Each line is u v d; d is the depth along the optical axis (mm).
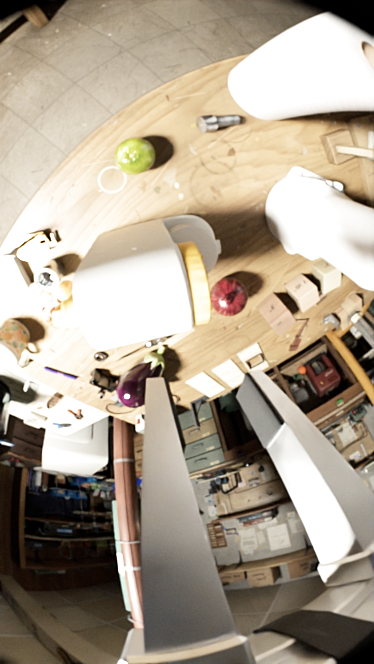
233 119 178
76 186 242
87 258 220
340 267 214
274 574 928
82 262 214
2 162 542
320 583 584
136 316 192
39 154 593
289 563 896
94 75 343
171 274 182
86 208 272
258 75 87
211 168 253
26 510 1459
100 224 297
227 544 1503
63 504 1889
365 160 189
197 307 200
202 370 621
